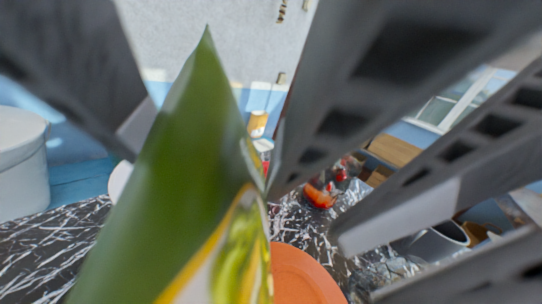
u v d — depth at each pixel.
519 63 0.079
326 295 0.175
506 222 1.835
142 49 0.729
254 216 0.052
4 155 0.398
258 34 1.078
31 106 0.601
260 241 0.057
